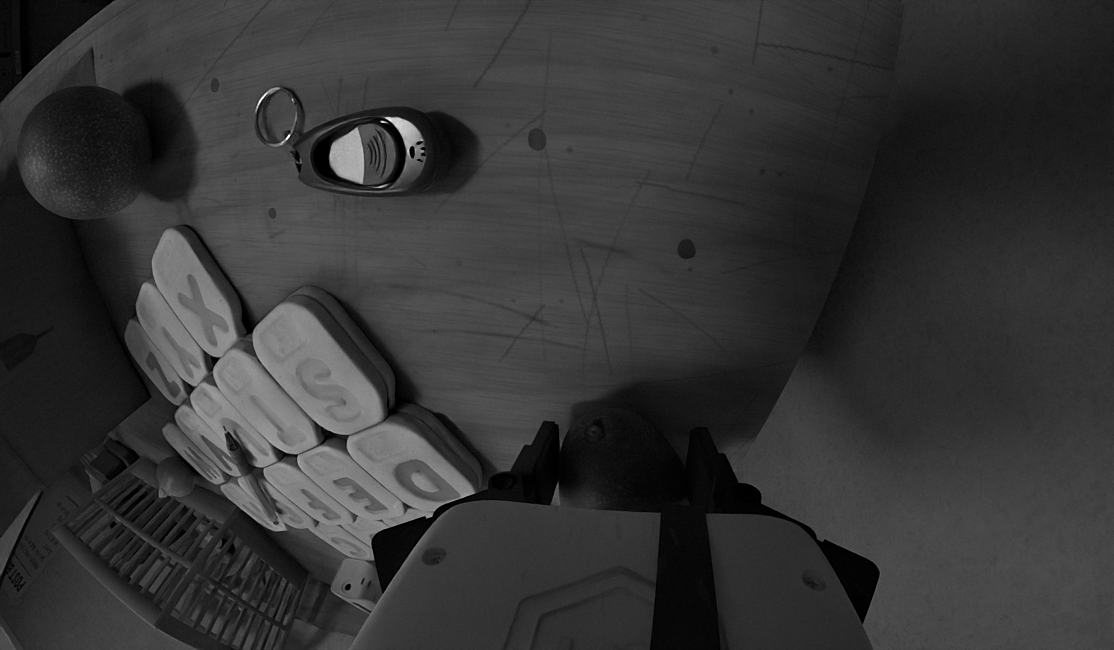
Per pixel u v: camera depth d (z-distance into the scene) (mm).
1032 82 84
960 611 103
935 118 168
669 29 92
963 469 139
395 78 100
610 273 136
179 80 87
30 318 84
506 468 198
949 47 138
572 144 112
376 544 82
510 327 149
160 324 144
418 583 53
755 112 104
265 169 113
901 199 213
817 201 118
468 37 94
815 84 96
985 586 95
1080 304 76
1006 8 82
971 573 108
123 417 164
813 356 324
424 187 105
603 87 103
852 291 274
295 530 289
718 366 157
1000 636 71
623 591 53
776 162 112
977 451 132
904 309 211
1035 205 101
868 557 195
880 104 96
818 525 265
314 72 96
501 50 97
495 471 200
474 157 115
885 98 94
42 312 93
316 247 131
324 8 84
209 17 76
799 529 63
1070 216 79
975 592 100
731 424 177
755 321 145
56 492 257
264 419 163
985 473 122
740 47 93
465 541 65
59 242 104
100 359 146
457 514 74
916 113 185
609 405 170
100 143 63
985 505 116
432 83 101
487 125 109
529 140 112
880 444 217
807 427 316
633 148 113
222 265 135
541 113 107
